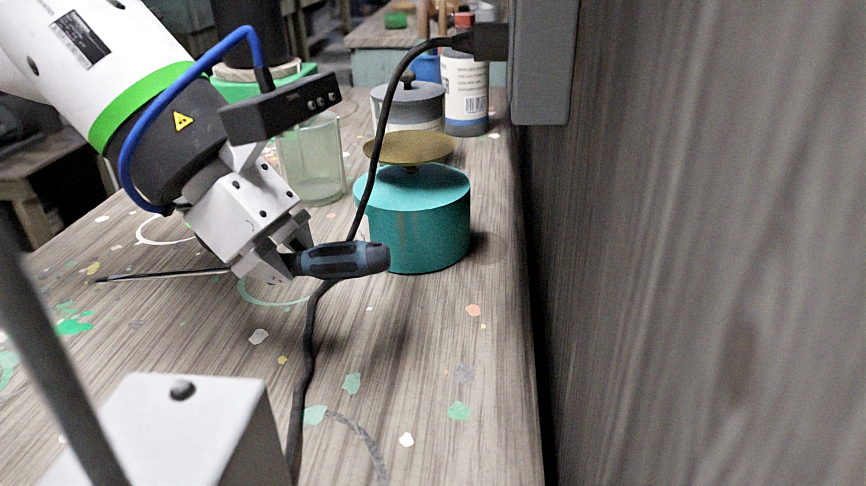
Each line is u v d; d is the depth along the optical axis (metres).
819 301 0.108
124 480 0.200
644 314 0.234
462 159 0.944
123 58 0.392
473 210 0.778
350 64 5.482
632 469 0.242
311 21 5.573
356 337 0.549
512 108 0.474
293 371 0.510
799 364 0.114
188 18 3.022
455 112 1.012
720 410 0.152
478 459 0.420
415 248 0.621
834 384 0.102
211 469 0.244
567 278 0.462
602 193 0.328
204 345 0.546
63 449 0.442
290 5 4.573
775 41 0.127
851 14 0.100
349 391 0.485
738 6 0.147
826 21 0.108
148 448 0.254
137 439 0.259
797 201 0.117
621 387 0.269
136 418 0.270
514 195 0.815
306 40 5.540
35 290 0.160
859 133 0.097
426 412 0.462
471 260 0.665
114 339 0.559
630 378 0.253
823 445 0.105
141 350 0.543
